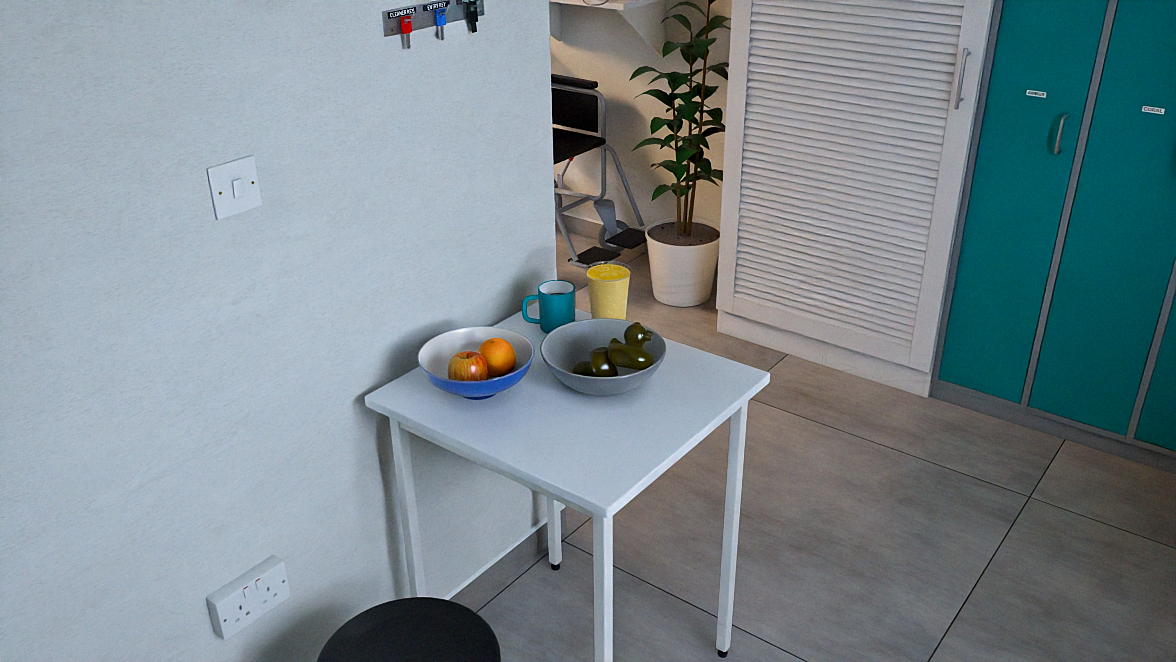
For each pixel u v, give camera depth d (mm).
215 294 1630
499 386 1824
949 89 2862
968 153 2914
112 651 1660
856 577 2534
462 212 2047
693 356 2038
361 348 1925
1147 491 2836
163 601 1715
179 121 1497
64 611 1569
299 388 1828
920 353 3226
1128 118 2624
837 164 3162
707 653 2312
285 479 1861
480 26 1943
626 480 1665
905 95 2954
